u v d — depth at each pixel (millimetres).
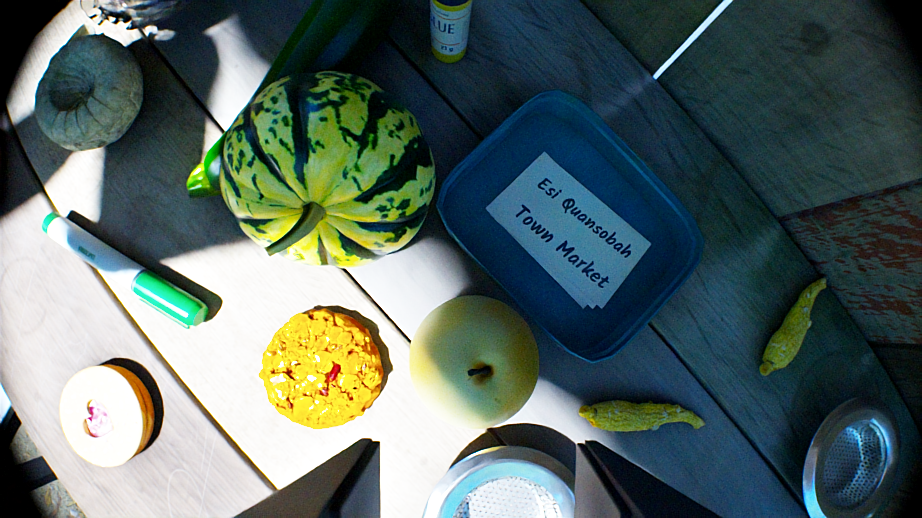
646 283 313
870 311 315
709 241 322
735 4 238
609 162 317
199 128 297
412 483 291
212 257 291
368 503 87
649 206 317
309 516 62
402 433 293
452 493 269
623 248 309
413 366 242
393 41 317
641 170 296
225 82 301
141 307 284
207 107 300
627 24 321
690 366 316
